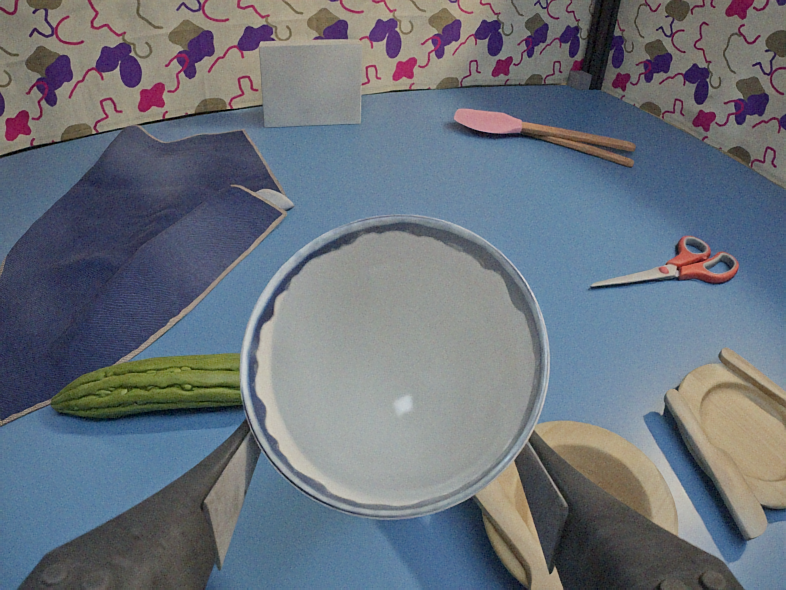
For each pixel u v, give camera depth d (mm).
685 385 328
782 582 218
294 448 126
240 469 111
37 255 421
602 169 653
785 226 577
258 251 451
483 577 233
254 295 402
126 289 353
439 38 841
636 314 408
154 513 81
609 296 426
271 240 466
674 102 868
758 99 704
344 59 655
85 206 495
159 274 377
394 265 154
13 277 395
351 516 259
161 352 345
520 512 243
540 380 111
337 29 763
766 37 650
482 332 166
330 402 175
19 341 336
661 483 245
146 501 85
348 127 712
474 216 522
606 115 867
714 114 785
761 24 647
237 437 118
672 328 395
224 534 97
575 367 356
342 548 243
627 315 406
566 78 1029
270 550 239
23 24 542
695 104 822
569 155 683
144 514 80
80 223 471
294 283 139
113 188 535
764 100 692
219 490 96
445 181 584
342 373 185
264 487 269
